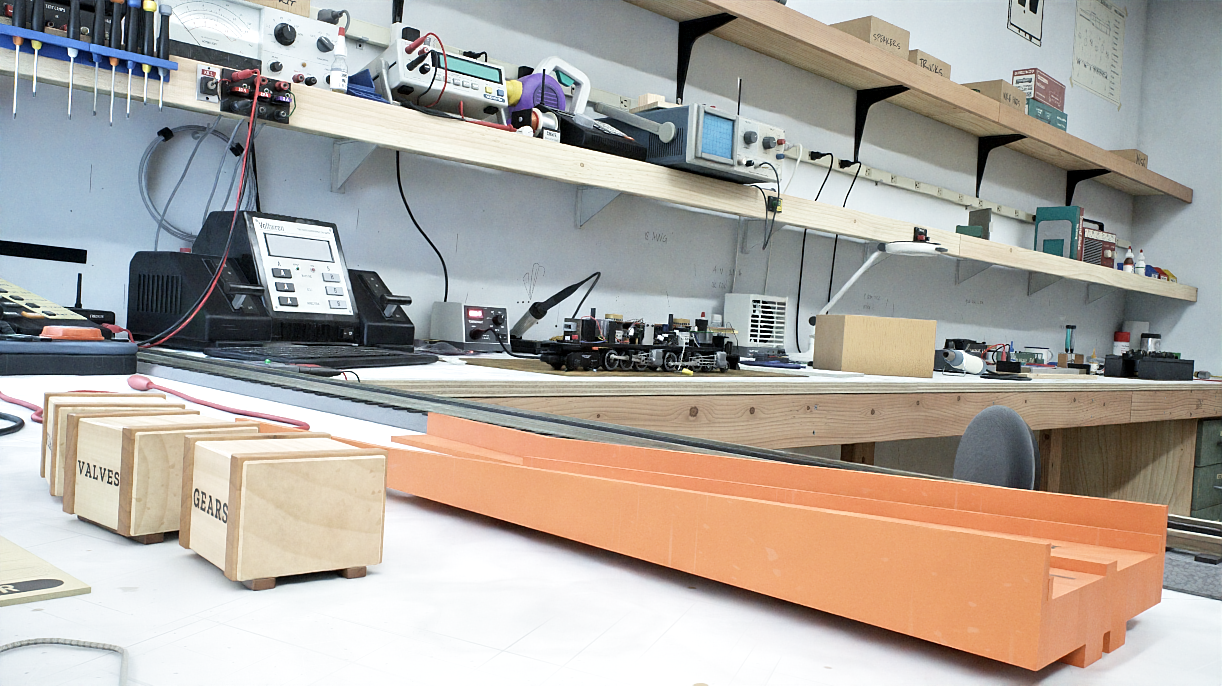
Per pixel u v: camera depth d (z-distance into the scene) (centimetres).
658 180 201.0
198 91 136.1
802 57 270.9
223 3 145.3
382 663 21.2
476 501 34.8
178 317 133.2
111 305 158.9
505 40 209.9
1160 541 27.8
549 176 181.3
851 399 172.4
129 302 141.0
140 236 161.3
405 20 192.9
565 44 221.5
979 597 22.4
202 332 129.7
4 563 26.3
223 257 130.6
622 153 195.2
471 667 21.3
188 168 165.9
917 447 342.9
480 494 34.7
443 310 194.3
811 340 269.0
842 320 203.6
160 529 30.2
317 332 144.2
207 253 146.9
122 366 89.3
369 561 27.9
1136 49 463.8
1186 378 325.8
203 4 143.4
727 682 21.3
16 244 148.8
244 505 25.5
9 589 24.1
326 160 183.2
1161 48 465.9
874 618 24.2
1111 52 442.5
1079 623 23.3
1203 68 453.1
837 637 25.0
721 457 38.6
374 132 155.6
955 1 342.4
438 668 21.1
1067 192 417.3
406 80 165.5
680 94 247.3
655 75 242.0
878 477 34.0
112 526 30.3
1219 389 326.7
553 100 205.5
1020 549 21.8
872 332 203.3
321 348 128.0
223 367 85.5
